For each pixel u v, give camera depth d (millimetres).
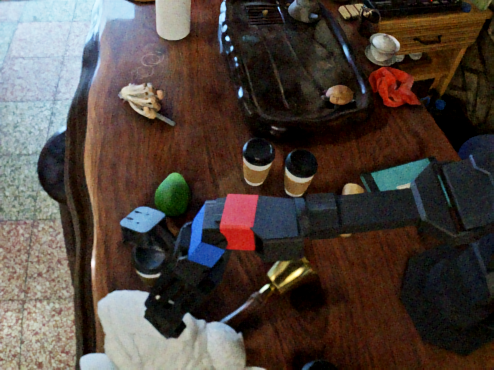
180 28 1207
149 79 1085
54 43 2164
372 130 1065
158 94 965
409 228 852
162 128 967
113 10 1290
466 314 643
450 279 688
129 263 704
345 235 818
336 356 628
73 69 2042
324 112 1033
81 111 980
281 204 476
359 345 647
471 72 1910
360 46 1344
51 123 1760
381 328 676
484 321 689
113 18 1259
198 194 846
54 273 1263
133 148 908
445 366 625
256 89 1061
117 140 917
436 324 680
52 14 2349
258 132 971
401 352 643
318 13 1335
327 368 531
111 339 523
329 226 458
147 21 1275
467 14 1689
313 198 487
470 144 1430
